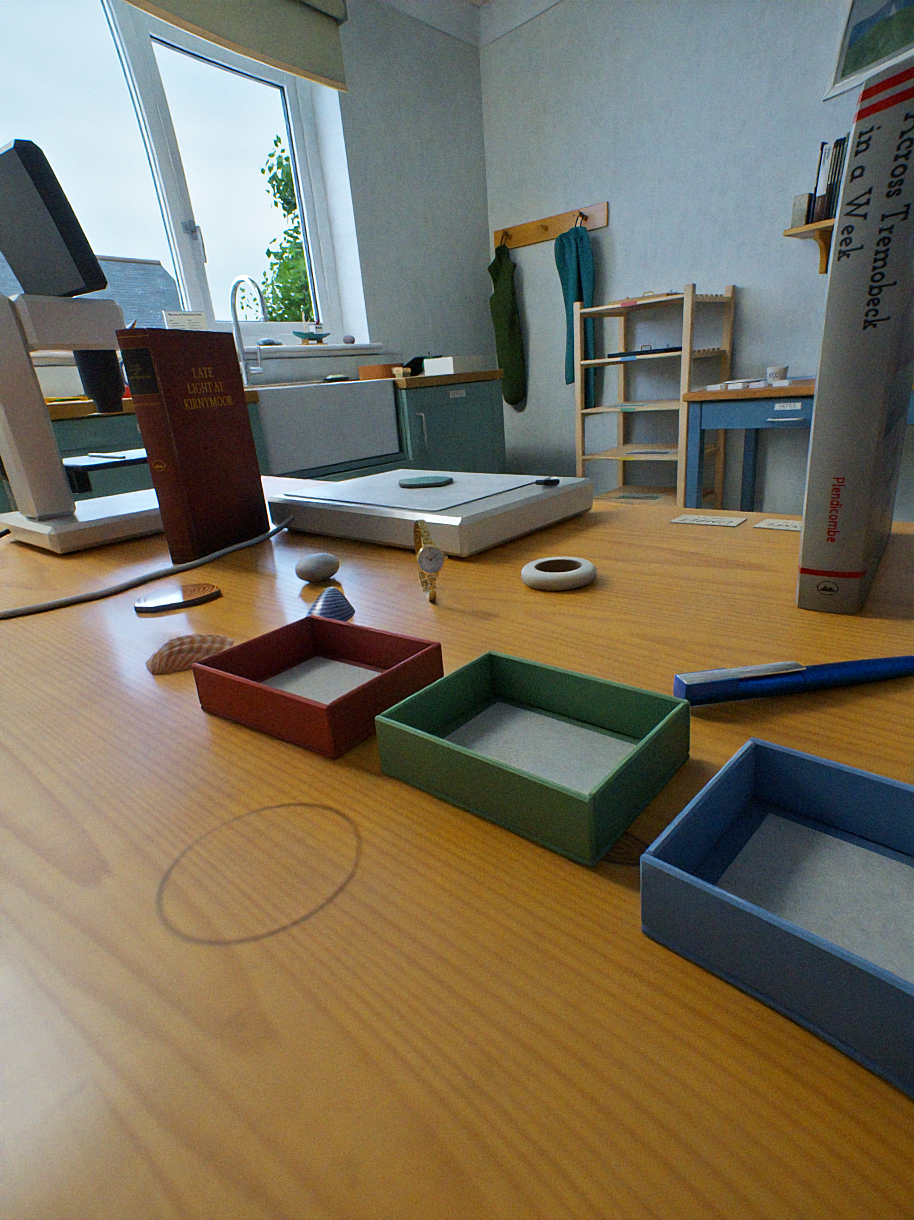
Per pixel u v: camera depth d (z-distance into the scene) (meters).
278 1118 0.158
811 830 0.224
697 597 0.450
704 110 2.765
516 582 0.512
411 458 2.555
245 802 0.270
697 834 0.208
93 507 0.807
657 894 0.186
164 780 0.291
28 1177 0.159
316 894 0.219
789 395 2.239
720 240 2.841
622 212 3.072
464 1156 0.147
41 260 0.728
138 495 0.876
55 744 0.330
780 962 0.166
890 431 0.408
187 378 0.634
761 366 2.868
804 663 0.347
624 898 0.207
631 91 2.922
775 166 2.657
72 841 0.258
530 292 3.489
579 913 0.203
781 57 2.583
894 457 0.468
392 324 3.172
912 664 0.321
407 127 3.077
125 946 0.208
